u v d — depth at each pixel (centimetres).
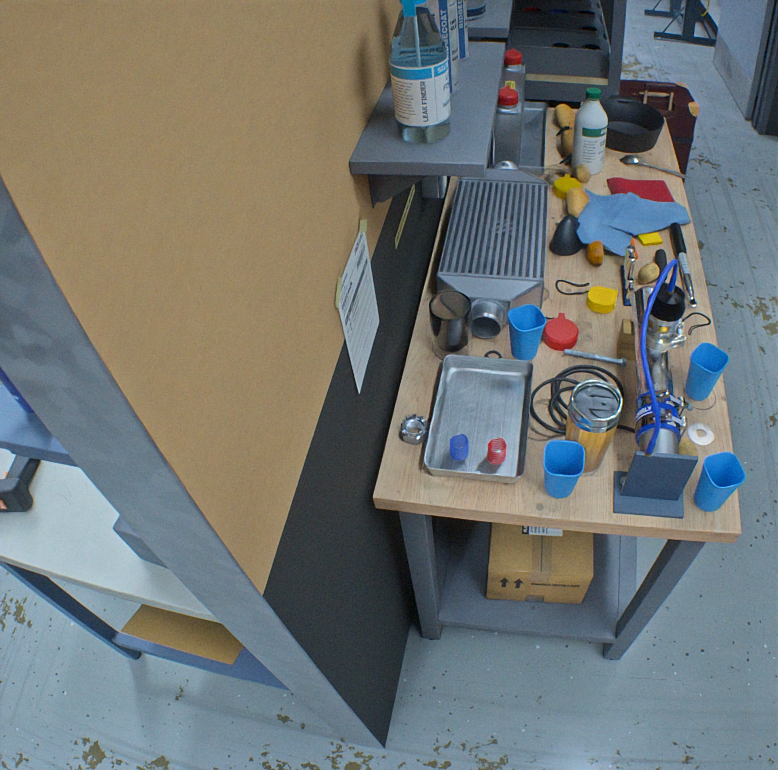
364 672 125.2
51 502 115.8
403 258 125.6
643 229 145.3
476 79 96.2
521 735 159.9
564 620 160.5
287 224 65.4
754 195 299.2
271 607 70.5
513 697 167.2
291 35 59.5
